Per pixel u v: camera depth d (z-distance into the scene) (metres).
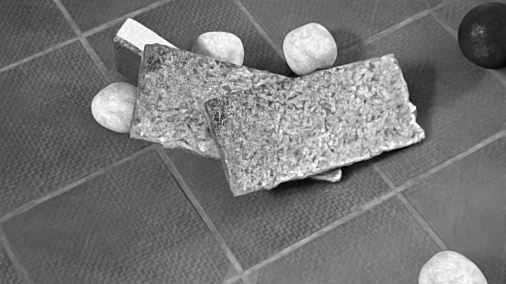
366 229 0.793
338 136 0.810
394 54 0.904
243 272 0.774
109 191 0.822
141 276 0.772
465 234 0.788
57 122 0.866
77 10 0.947
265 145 0.788
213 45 0.863
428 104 0.868
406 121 0.834
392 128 0.828
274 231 0.794
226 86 0.799
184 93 0.786
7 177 0.832
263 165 0.783
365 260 0.776
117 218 0.805
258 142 0.787
